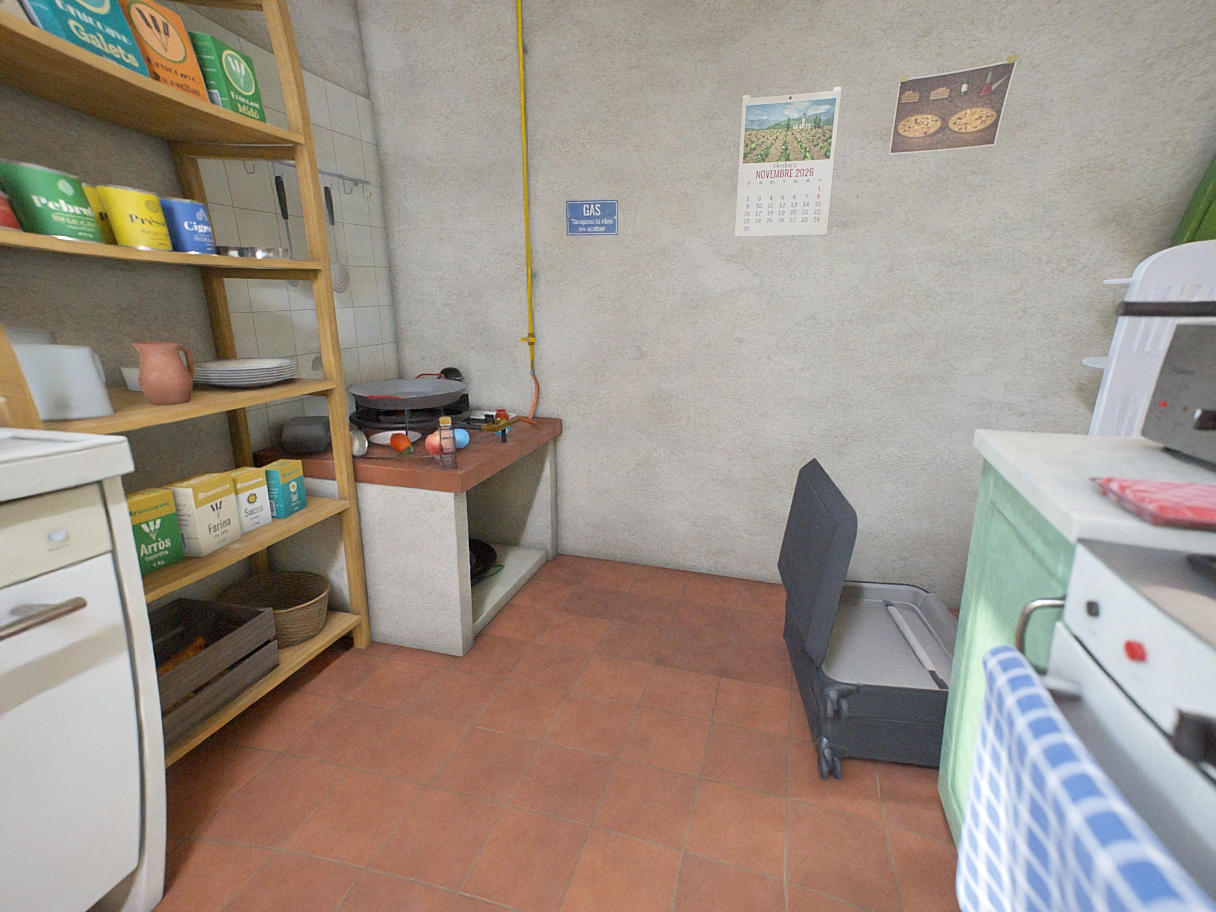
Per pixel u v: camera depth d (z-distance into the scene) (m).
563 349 2.443
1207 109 1.807
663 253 2.246
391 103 2.395
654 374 2.364
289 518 1.725
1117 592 0.651
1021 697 0.672
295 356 2.136
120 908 1.273
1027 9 1.835
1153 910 0.499
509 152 2.314
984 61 1.874
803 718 1.694
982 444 1.106
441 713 1.703
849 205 2.046
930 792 1.472
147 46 1.404
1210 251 1.597
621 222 2.261
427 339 2.601
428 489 1.833
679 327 2.294
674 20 2.060
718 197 2.150
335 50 2.248
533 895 1.221
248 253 1.625
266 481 1.700
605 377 2.423
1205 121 1.812
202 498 1.480
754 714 1.706
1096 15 1.812
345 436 1.826
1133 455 0.989
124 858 1.208
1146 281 1.597
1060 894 0.608
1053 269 1.941
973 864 0.786
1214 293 1.626
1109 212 1.881
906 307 2.072
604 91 2.171
